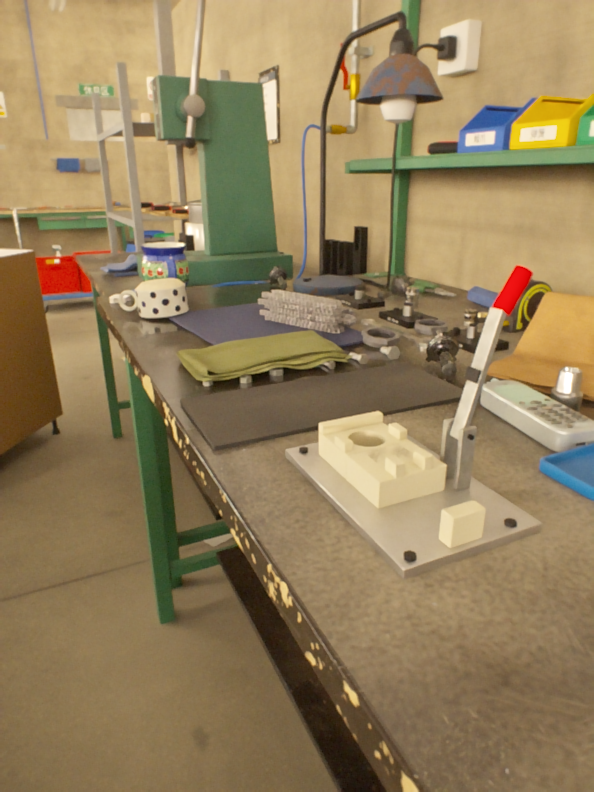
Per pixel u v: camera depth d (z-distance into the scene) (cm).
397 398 61.2
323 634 30.3
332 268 162.3
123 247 674.2
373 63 140.7
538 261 104.4
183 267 114.4
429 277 134.1
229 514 43.4
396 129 109.8
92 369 341.5
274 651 114.2
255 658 134.8
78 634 142.3
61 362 355.0
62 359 361.0
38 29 749.6
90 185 643.3
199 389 65.7
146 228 684.6
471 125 94.4
